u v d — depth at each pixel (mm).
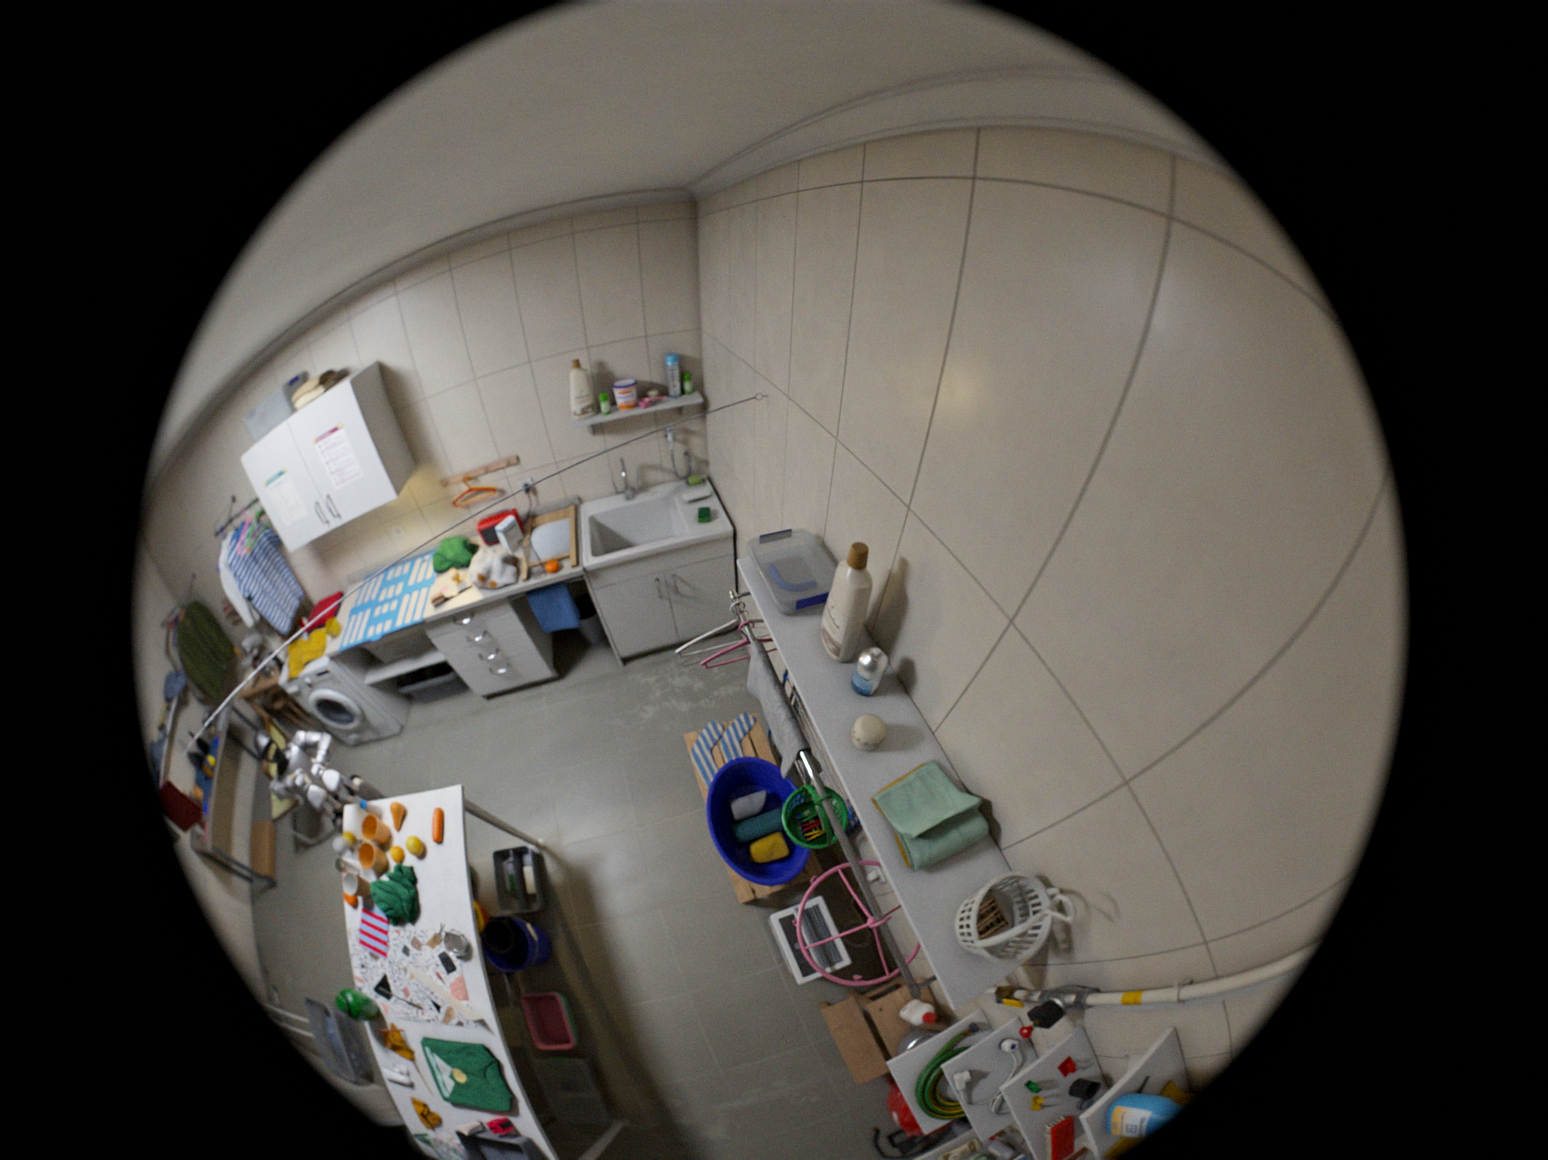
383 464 1353
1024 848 628
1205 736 288
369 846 991
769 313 1083
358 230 346
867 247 596
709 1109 1006
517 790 2050
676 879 1824
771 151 657
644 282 1580
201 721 970
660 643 2634
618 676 2610
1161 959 291
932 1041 739
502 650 2153
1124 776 411
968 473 598
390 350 1211
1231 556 240
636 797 2101
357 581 1895
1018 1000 584
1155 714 361
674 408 2148
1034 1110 293
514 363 1606
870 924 736
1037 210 281
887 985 1315
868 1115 969
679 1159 755
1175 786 328
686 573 2299
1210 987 162
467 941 908
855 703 935
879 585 968
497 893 1554
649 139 534
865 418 822
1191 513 277
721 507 2301
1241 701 241
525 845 1752
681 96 321
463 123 183
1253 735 223
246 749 1492
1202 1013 162
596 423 2033
